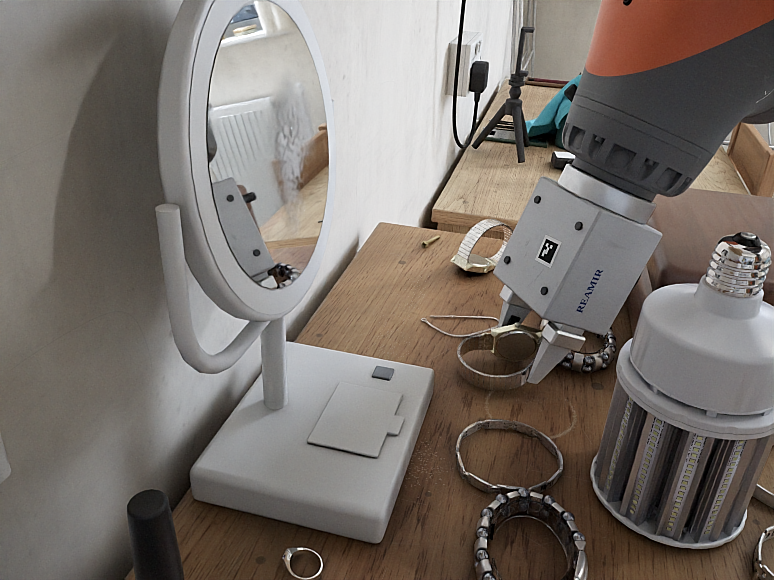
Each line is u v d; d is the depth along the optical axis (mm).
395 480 409
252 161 348
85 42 300
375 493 397
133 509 272
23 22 264
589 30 2639
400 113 899
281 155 379
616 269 487
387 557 390
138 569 284
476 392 527
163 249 297
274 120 371
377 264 708
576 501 434
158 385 408
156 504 275
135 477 400
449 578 379
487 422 487
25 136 275
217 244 319
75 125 302
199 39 298
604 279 487
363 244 752
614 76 446
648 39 427
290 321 616
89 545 366
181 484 459
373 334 592
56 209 299
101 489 368
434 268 706
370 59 726
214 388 484
